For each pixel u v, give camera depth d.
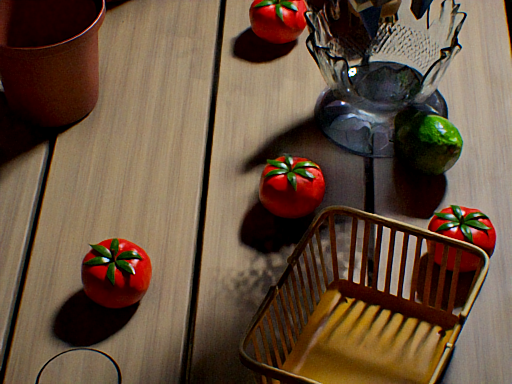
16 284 1.116
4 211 1.175
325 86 1.278
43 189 1.218
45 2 1.257
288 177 1.126
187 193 1.182
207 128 1.250
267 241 1.137
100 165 1.212
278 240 1.137
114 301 1.067
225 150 1.219
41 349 1.063
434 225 1.091
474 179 1.181
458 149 1.144
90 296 1.076
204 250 1.133
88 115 1.261
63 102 1.224
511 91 1.263
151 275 1.091
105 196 1.183
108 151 1.224
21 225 1.162
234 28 1.346
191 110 1.260
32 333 1.075
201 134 1.236
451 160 1.151
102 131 1.244
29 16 1.262
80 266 1.125
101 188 1.190
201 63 1.309
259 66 1.302
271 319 1.076
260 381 1.033
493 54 1.302
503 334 1.056
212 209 1.167
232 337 1.065
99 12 1.210
